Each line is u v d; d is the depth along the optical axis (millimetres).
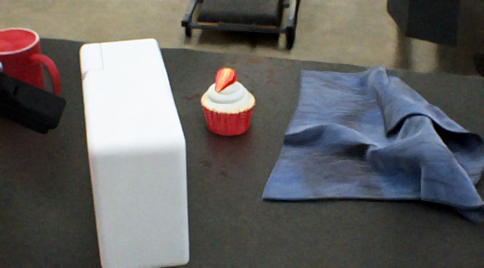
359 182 997
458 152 1056
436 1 2263
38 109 806
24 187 986
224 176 1012
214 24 3239
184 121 1119
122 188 774
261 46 3283
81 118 1123
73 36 3353
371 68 1214
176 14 3539
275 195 975
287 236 916
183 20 3234
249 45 3289
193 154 1052
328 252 893
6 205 955
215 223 934
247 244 903
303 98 1171
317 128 1062
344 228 928
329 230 925
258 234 918
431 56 3234
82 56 907
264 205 963
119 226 796
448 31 2288
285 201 970
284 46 3286
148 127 779
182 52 1294
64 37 3345
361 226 931
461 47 3309
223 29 3244
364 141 1036
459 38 3381
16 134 1087
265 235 917
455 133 1083
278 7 3302
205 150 1060
